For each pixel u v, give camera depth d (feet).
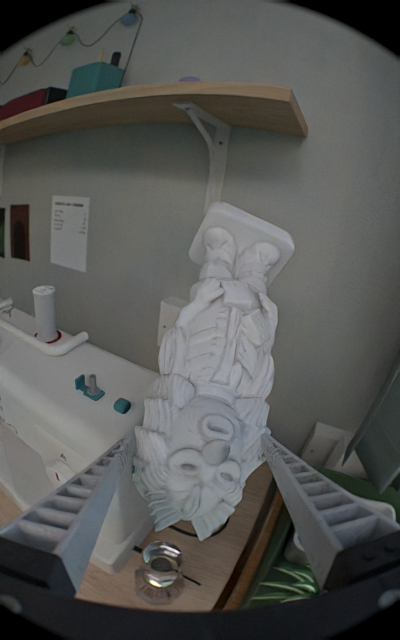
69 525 0.262
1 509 1.174
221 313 0.680
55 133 1.751
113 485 0.399
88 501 0.301
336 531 0.229
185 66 1.252
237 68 1.163
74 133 1.694
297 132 1.134
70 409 0.771
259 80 1.157
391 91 0.886
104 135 1.620
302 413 1.777
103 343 2.251
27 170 1.982
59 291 2.265
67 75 1.515
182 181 1.559
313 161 1.247
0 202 2.251
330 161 1.211
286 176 1.334
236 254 0.937
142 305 1.971
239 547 1.278
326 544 0.218
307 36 0.913
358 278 1.371
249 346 0.662
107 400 0.832
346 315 1.464
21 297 2.534
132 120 1.394
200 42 1.145
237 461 0.527
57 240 2.085
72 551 0.218
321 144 1.193
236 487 0.500
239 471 0.508
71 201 1.906
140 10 1.107
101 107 1.047
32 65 1.564
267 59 1.078
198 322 0.689
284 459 0.438
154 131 1.496
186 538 1.306
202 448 0.504
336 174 1.225
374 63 0.841
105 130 1.604
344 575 0.166
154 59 1.284
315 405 1.721
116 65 1.229
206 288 0.689
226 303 0.695
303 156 1.257
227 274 0.811
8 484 1.114
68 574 0.193
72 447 0.745
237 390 0.633
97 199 1.818
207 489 0.472
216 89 0.784
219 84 0.772
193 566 1.156
